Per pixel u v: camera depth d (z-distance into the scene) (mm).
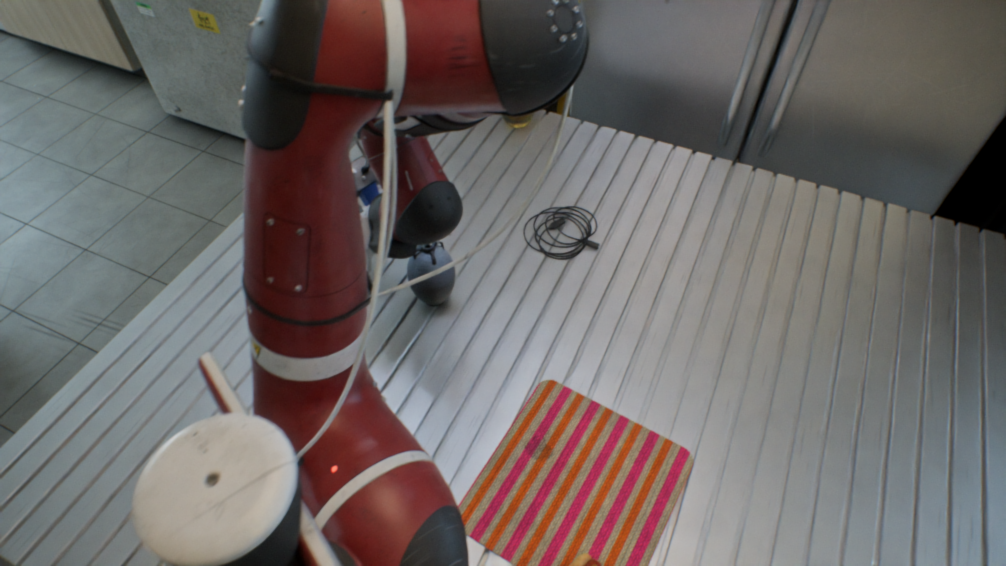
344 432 590
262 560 330
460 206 866
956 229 1307
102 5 2864
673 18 1407
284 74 390
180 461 335
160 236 2519
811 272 1225
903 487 956
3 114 3040
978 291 1193
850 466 990
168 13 2459
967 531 914
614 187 1383
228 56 2485
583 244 1272
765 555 896
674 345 1121
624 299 1187
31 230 2546
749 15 1333
